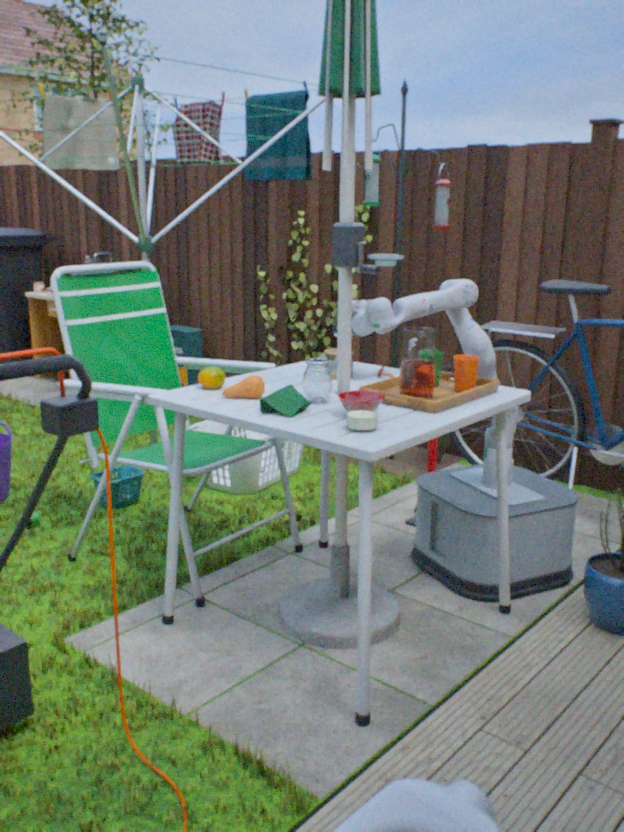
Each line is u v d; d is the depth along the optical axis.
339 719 2.021
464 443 3.795
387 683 2.175
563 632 2.440
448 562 2.704
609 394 3.565
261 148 3.806
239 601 2.611
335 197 4.352
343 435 1.927
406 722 2.012
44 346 5.828
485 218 3.803
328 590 2.536
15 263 5.701
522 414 3.582
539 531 2.624
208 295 5.138
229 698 2.103
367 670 1.972
